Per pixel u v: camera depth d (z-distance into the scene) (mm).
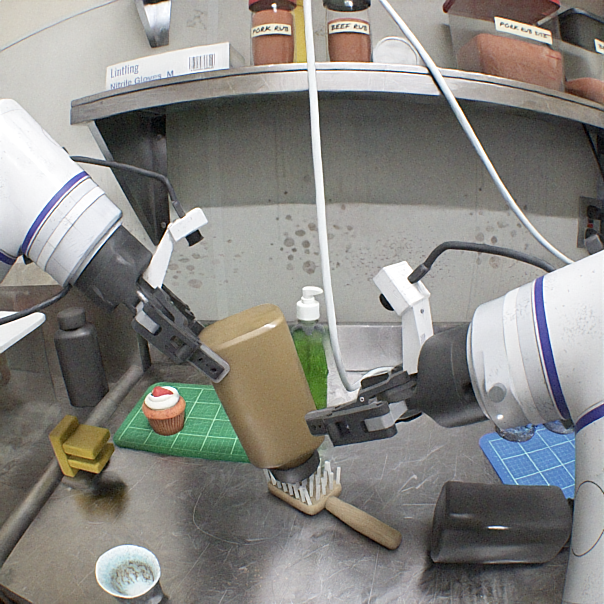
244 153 761
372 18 648
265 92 477
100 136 551
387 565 396
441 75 447
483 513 365
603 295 182
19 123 286
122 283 348
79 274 334
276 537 450
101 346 865
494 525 349
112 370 883
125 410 716
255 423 424
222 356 395
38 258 319
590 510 146
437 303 820
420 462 570
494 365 234
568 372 196
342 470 569
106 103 492
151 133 757
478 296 806
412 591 354
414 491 513
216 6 662
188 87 480
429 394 282
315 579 385
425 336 315
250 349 399
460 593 338
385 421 278
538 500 368
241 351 397
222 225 810
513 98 441
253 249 820
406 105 702
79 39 692
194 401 750
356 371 854
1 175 276
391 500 501
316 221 792
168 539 437
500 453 558
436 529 399
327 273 516
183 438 640
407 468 561
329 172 759
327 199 776
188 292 862
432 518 460
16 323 666
